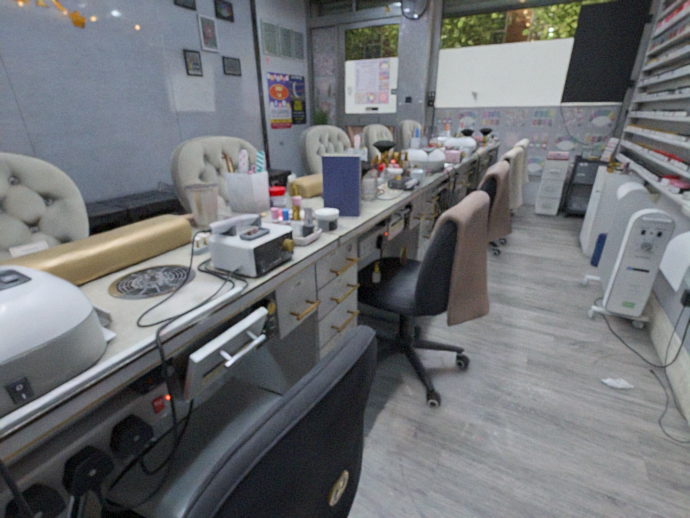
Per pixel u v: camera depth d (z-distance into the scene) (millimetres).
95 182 2838
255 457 349
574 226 3488
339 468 490
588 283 2290
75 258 633
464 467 1140
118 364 438
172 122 3324
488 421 1308
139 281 656
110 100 2824
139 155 3108
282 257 719
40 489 399
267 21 4110
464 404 1385
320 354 990
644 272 1708
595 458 1165
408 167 1724
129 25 2845
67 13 2481
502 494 1058
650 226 1632
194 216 941
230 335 590
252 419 697
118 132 2921
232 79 3844
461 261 1154
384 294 1303
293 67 4687
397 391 1453
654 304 1839
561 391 1444
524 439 1235
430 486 1083
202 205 916
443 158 1810
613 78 3458
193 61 3382
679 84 2182
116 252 692
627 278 1750
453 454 1184
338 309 1038
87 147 2742
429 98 4264
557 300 2134
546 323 1905
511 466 1142
